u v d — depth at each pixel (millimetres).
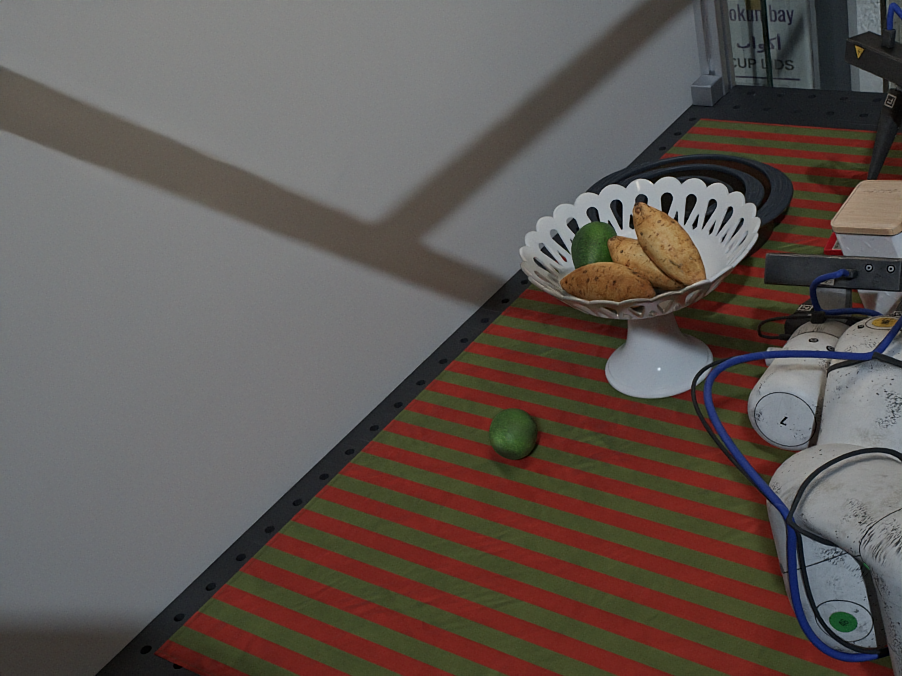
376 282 1713
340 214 1637
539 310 1859
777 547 960
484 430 1664
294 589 1504
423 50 1704
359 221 1666
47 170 1304
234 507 1585
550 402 1681
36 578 1382
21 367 1321
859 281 1270
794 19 3409
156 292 1434
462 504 1558
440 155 1769
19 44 1258
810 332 1269
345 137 1620
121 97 1355
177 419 1490
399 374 1784
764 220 1807
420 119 1724
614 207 1925
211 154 1459
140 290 1417
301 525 1593
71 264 1344
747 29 3498
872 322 1158
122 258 1391
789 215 1917
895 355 1101
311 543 1562
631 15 2073
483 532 1511
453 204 1809
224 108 1463
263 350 1575
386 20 1640
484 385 1742
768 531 1416
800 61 3464
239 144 1488
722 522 1441
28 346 1322
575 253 1617
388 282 1732
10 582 1358
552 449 1604
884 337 1129
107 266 1378
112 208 1370
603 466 1558
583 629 1360
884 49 1386
